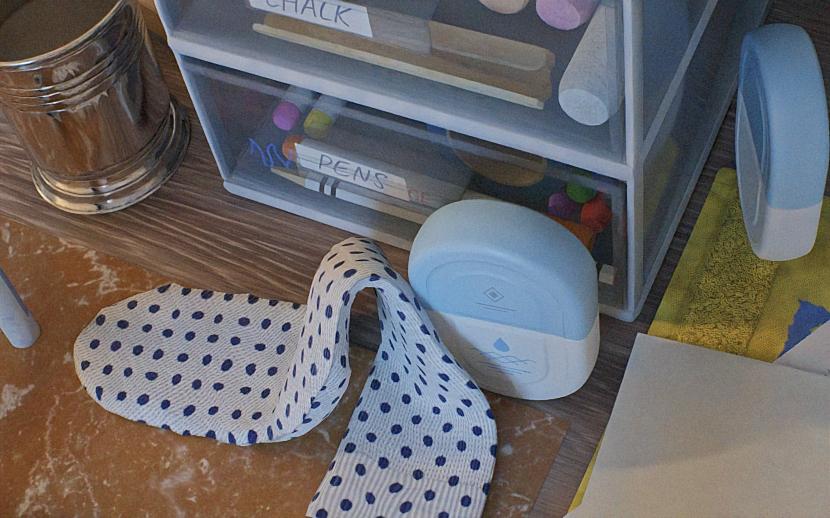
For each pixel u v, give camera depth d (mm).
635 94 431
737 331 528
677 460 500
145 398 540
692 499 490
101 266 590
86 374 551
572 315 466
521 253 449
